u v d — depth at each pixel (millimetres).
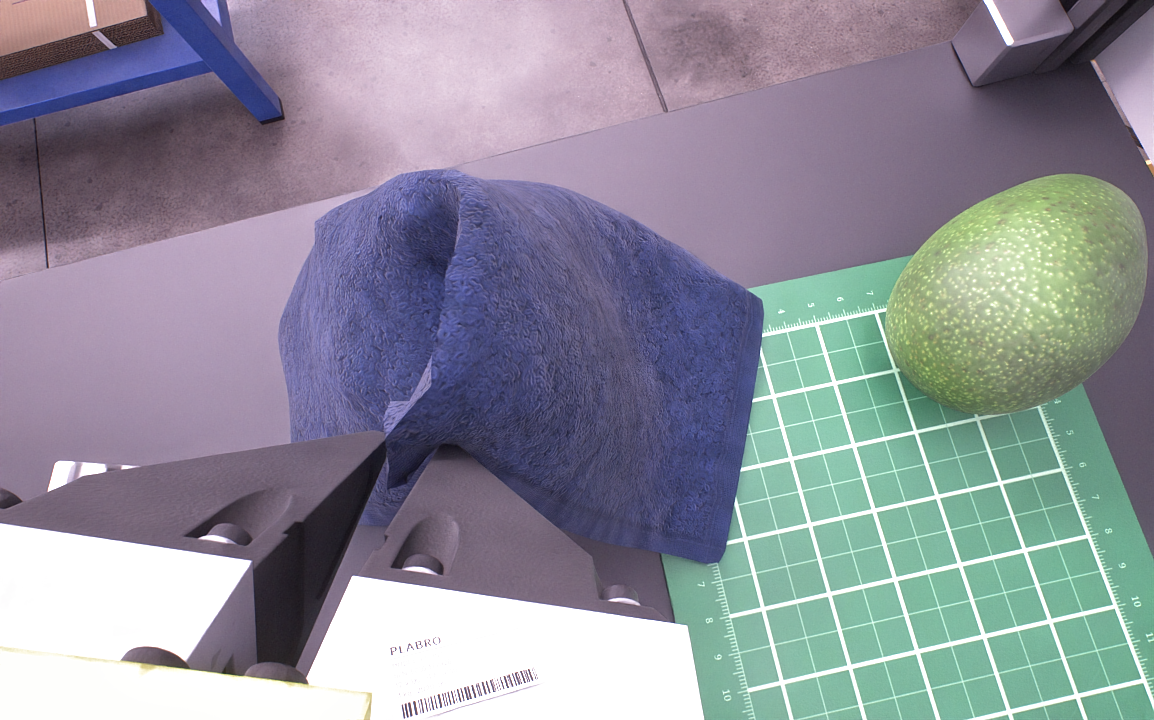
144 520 75
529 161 264
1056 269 173
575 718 61
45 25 1033
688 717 64
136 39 1073
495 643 66
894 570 220
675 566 221
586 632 71
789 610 217
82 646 56
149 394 242
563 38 1279
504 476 147
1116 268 174
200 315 249
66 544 65
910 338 198
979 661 212
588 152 265
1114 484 226
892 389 235
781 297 244
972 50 263
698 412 228
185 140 1234
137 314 250
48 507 73
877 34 1272
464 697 60
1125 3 242
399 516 92
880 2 1291
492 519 99
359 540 228
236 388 242
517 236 141
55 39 1026
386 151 1222
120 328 248
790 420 233
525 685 63
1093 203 185
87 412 240
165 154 1227
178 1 943
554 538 96
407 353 163
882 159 262
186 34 1000
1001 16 246
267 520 87
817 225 255
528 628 69
